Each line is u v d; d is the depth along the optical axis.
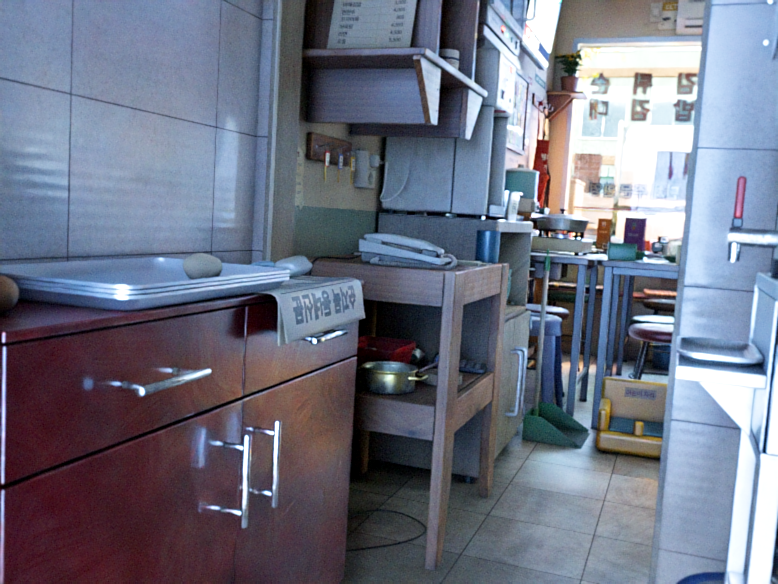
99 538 0.927
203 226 1.560
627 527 2.243
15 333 0.775
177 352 1.039
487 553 2.009
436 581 1.837
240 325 1.185
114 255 1.322
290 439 1.380
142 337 0.968
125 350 0.940
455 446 2.518
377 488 2.438
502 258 3.026
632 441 2.932
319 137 2.072
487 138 2.417
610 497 2.485
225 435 1.173
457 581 1.844
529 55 4.180
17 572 0.811
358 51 1.805
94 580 0.925
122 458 0.953
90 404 0.891
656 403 3.116
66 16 1.174
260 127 1.717
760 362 0.869
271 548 1.349
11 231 1.114
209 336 1.108
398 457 2.590
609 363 3.777
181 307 1.033
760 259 1.387
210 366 1.117
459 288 1.860
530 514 2.298
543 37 4.297
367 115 1.959
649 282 5.353
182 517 1.086
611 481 2.644
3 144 1.087
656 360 4.867
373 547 1.997
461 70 2.187
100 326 0.889
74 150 1.214
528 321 2.991
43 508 0.837
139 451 0.983
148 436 0.998
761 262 1.387
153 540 1.027
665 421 1.457
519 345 2.858
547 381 3.367
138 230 1.374
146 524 1.010
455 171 2.459
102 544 0.933
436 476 1.875
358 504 2.294
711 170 1.405
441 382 1.854
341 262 1.939
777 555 0.982
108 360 0.913
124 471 0.959
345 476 1.639
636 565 1.992
